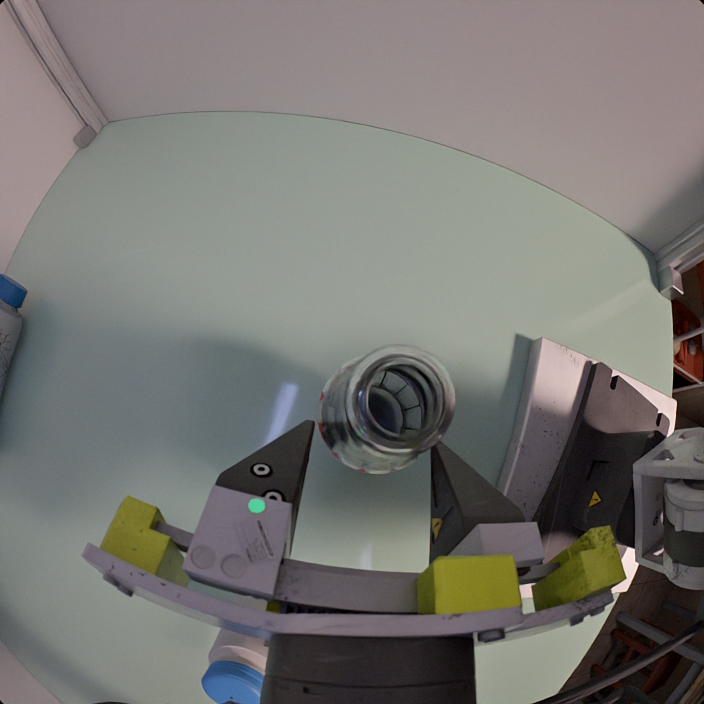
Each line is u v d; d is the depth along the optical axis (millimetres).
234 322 249
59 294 258
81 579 189
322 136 296
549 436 211
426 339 246
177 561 76
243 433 230
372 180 281
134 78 245
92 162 307
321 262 260
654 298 259
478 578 59
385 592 66
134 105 299
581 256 266
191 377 239
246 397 236
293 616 54
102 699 131
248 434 230
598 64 121
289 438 127
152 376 239
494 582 58
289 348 244
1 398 230
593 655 735
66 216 285
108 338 246
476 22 141
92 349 244
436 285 256
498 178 285
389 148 292
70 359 242
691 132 109
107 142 316
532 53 147
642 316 253
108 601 186
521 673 170
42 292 260
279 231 267
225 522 72
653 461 125
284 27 186
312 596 63
